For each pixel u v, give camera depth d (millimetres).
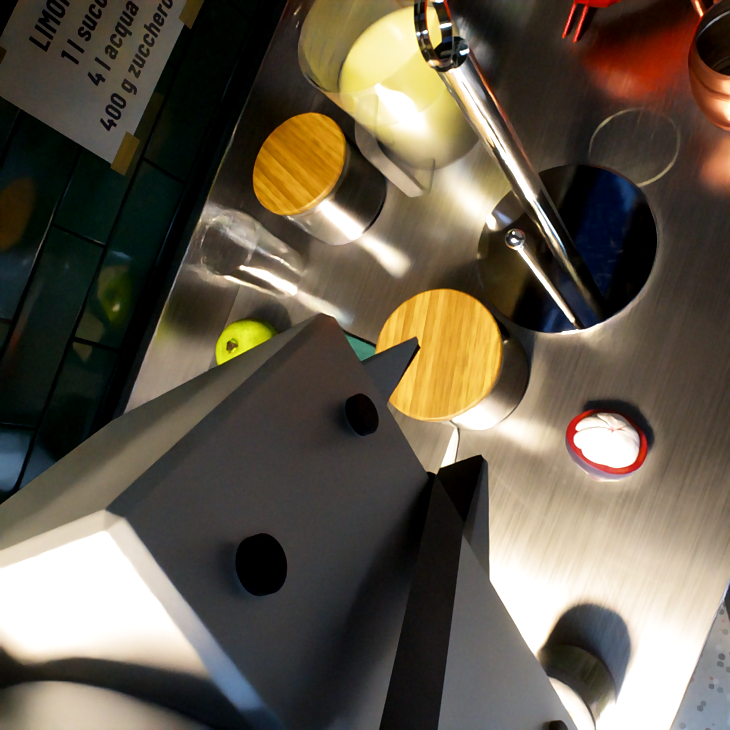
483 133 383
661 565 494
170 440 66
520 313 587
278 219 762
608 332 550
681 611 480
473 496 165
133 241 658
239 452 67
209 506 61
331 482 79
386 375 143
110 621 57
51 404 636
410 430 623
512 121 635
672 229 540
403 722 63
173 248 704
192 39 639
